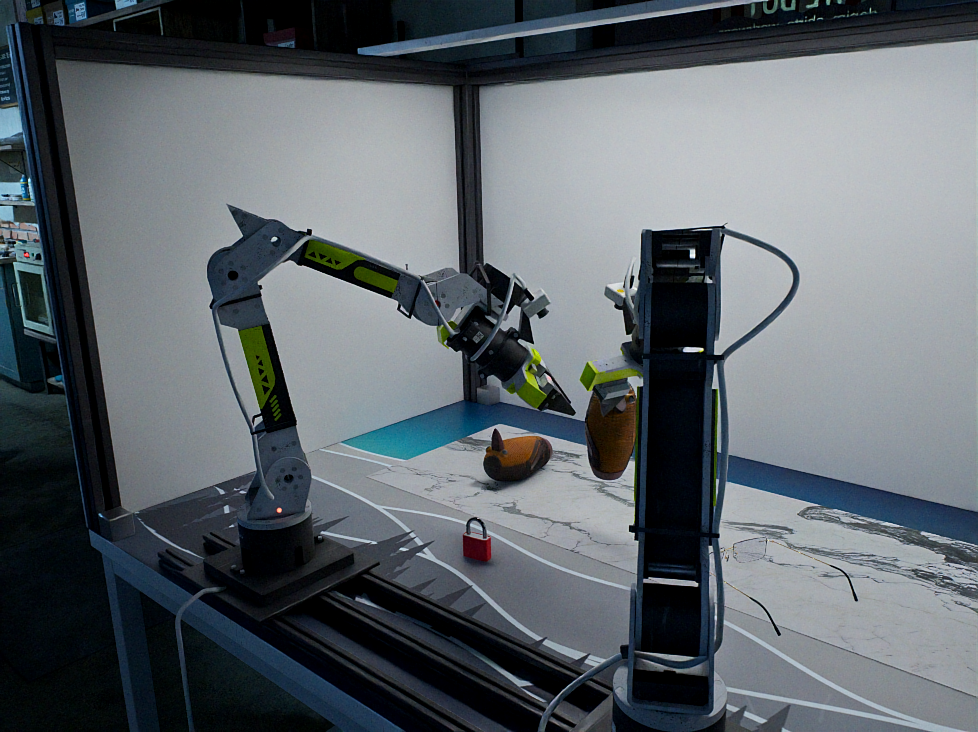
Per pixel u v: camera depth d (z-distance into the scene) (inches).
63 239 44.83
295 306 58.84
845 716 31.66
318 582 40.65
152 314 50.87
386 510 51.26
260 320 38.07
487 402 72.28
